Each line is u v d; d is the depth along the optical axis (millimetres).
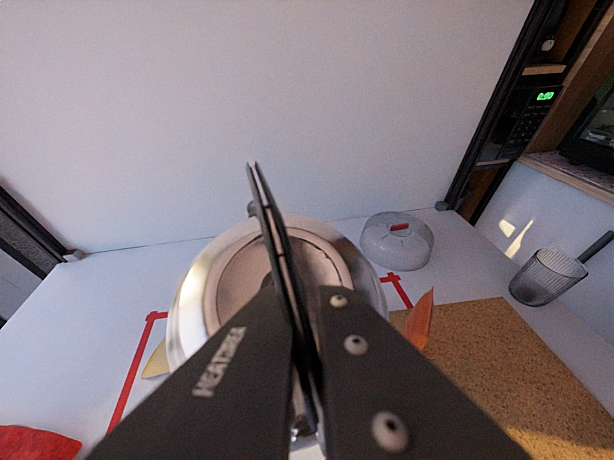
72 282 606
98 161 526
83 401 402
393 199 753
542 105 677
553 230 743
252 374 53
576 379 397
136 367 441
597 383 396
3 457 331
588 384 395
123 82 442
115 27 392
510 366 416
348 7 426
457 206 948
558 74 657
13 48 388
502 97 559
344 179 671
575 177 664
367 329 68
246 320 72
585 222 663
